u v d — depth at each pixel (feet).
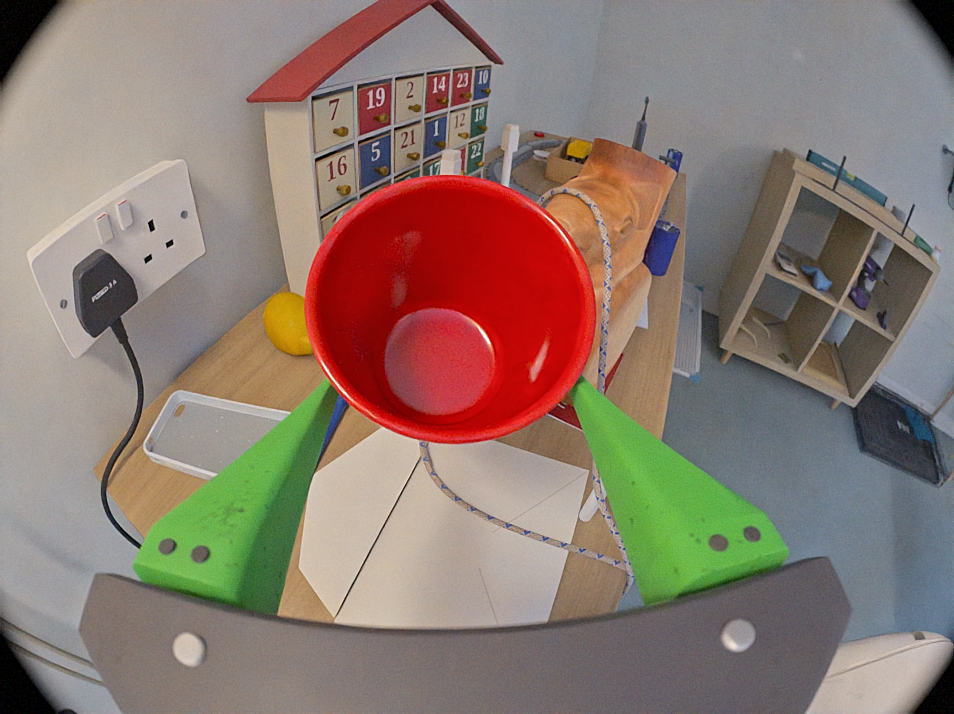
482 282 0.661
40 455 0.616
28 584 0.501
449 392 0.699
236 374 1.090
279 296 1.106
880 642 0.201
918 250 2.784
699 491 0.280
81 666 0.635
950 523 3.079
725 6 3.250
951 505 3.316
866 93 2.894
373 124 1.088
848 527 3.383
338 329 0.496
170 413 0.953
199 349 1.171
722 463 4.066
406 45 1.042
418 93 1.197
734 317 4.633
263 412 0.985
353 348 0.557
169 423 0.931
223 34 0.739
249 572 0.218
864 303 3.769
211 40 0.718
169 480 0.820
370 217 0.483
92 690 0.646
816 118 3.589
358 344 0.589
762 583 0.177
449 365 0.712
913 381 4.668
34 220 0.478
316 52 0.881
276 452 0.321
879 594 2.656
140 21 0.480
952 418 4.345
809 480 3.896
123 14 0.420
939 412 4.500
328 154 1.105
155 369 1.010
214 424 0.956
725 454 4.154
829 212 4.253
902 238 2.862
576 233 0.758
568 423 1.076
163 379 1.051
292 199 1.057
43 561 0.588
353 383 0.434
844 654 0.228
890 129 2.959
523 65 2.663
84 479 0.783
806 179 3.229
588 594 0.762
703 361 5.229
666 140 4.874
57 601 0.612
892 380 4.930
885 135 3.066
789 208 3.523
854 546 3.188
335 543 0.780
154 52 0.581
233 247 1.171
